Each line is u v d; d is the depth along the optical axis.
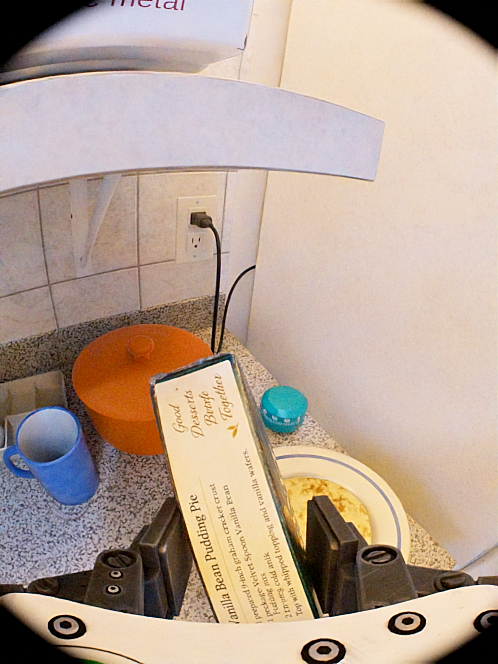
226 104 0.065
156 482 0.362
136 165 0.063
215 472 0.100
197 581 0.266
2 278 0.373
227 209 0.538
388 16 0.225
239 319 0.701
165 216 0.484
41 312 0.440
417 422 0.377
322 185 0.418
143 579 0.060
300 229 0.480
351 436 0.489
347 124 0.086
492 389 0.281
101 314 0.509
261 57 0.398
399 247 0.347
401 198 0.325
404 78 0.257
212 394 0.112
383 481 0.373
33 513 0.282
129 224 0.457
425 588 0.052
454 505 0.336
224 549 0.087
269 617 0.074
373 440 0.450
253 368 0.565
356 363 0.450
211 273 0.594
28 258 0.386
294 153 0.083
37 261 0.398
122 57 0.077
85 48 0.059
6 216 0.333
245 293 0.671
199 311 0.615
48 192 0.356
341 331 0.461
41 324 0.450
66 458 0.267
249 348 0.696
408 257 0.340
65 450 0.351
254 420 0.106
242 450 0.102
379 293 0.389
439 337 0.329
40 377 0.434
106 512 0.313
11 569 0.212
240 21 0.072
